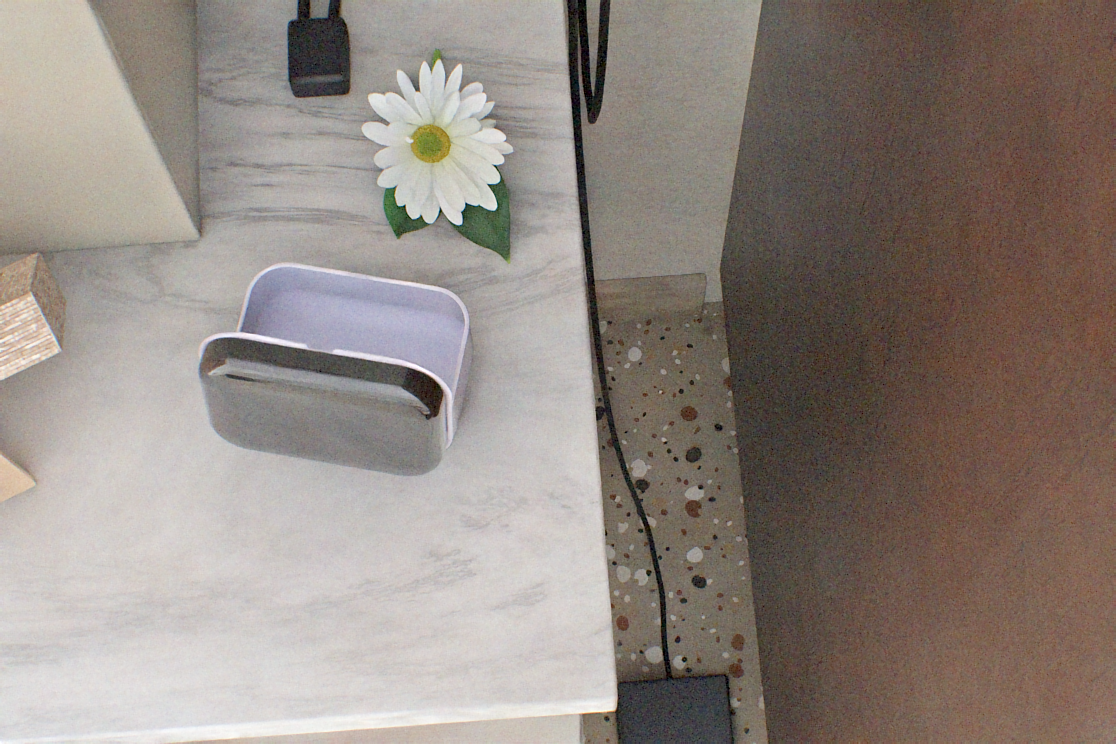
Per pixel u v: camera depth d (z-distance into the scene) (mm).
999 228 630
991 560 675
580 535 756
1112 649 534
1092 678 556
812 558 1151
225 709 736
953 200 696
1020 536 631
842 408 993
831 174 975
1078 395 550
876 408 890
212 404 710
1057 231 560
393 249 796
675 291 1630
